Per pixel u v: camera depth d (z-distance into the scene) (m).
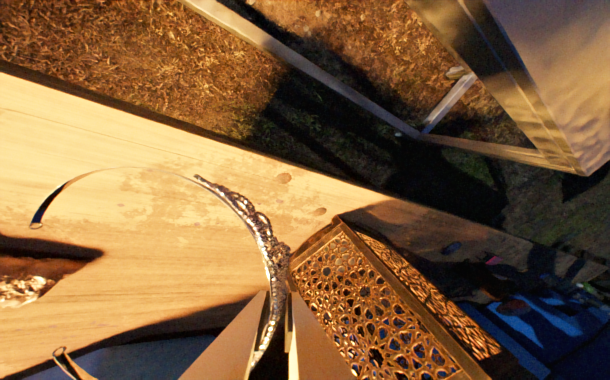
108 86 0.518
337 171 0.911
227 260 0.223
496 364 0.118
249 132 0.686
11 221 0.137
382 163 0.973
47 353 0.214
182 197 0.167
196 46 0.526
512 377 0.116
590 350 0.635
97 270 0.179
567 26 0.193
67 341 0.213
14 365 0.208
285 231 0.227
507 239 0.483
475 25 0.183
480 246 0.451
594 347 0.639
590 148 0.352
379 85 0.743
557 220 2.344
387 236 0.302
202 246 0.201
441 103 0.752
